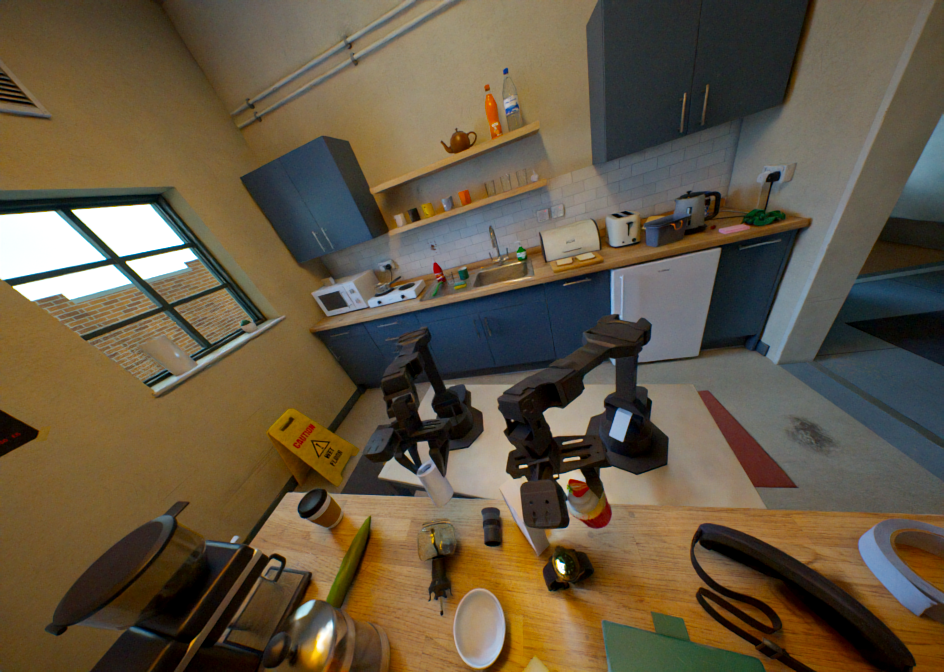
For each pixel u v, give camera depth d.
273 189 1.863
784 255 1.368
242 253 1.815
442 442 0.470
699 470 0.625
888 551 0.329
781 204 1.373
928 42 0.832
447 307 1.891
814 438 1.200
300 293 2.205
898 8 0.866
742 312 1.575
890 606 0.320
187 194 1.573
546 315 1.800
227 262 1.779
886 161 1.001
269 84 1.763
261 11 1.562
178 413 1.366
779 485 1.092
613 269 1.534
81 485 1.058
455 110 1.687
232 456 1.554
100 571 0.344
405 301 2.050
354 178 1.868
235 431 1.591
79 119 1.225
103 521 1.092
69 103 1.205
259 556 0.455
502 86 1.585
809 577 0.309
